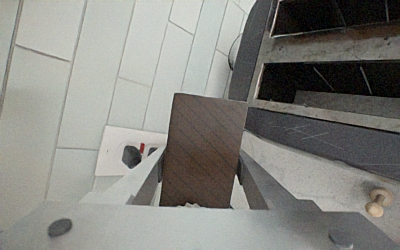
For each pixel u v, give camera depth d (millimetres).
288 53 149
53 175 224
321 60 130
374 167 102
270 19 166
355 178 250
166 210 63
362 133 108
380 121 102
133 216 59
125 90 258
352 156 110
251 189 109
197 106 128
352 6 145
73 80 217
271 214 62
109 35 232
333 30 127
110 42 234
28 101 195
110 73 242
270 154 346
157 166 131
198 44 319
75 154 235
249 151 380
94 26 219
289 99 211
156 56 277
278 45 157
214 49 344
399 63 104
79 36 212
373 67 117
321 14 164
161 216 60
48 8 190
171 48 289
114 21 232
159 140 302
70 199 241
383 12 142
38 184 215
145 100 280
